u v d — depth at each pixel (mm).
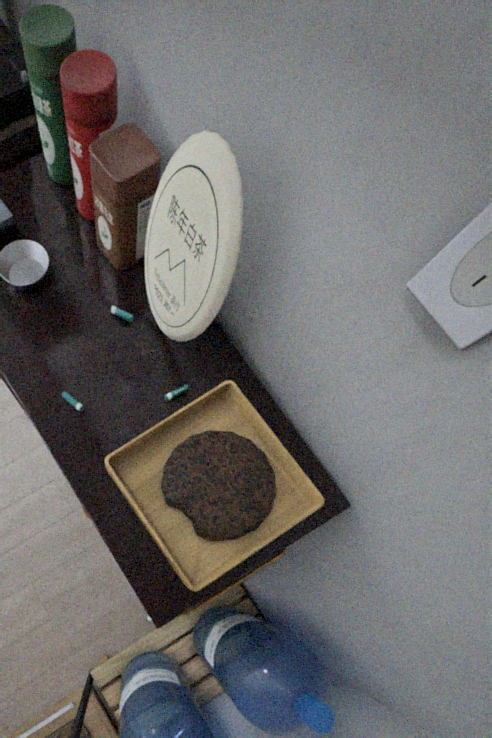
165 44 297
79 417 408
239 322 409
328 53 206
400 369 270
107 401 411
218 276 293
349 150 222
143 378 415
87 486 395
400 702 567
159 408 409
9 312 430
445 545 322
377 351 279
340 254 263
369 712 633
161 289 366
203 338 423
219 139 245
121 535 386
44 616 1128
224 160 245
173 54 296
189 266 314
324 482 393
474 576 312
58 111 381
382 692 606
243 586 1053
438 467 286
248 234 328
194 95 299
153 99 341
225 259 280
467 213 190
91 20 357
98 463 399
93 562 1155
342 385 327
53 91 365
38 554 1160
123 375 416
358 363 299
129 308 430
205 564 375
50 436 404
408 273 230
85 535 1169
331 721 508
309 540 543
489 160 173
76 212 452
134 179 336
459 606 347
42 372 417
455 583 336
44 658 1108
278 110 247
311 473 395
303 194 263
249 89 256
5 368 418
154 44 307
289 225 287
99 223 402
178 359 419
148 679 774
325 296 293
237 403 392
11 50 457
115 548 384
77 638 1117
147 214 381
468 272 198
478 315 205
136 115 374
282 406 423
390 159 207
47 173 462
